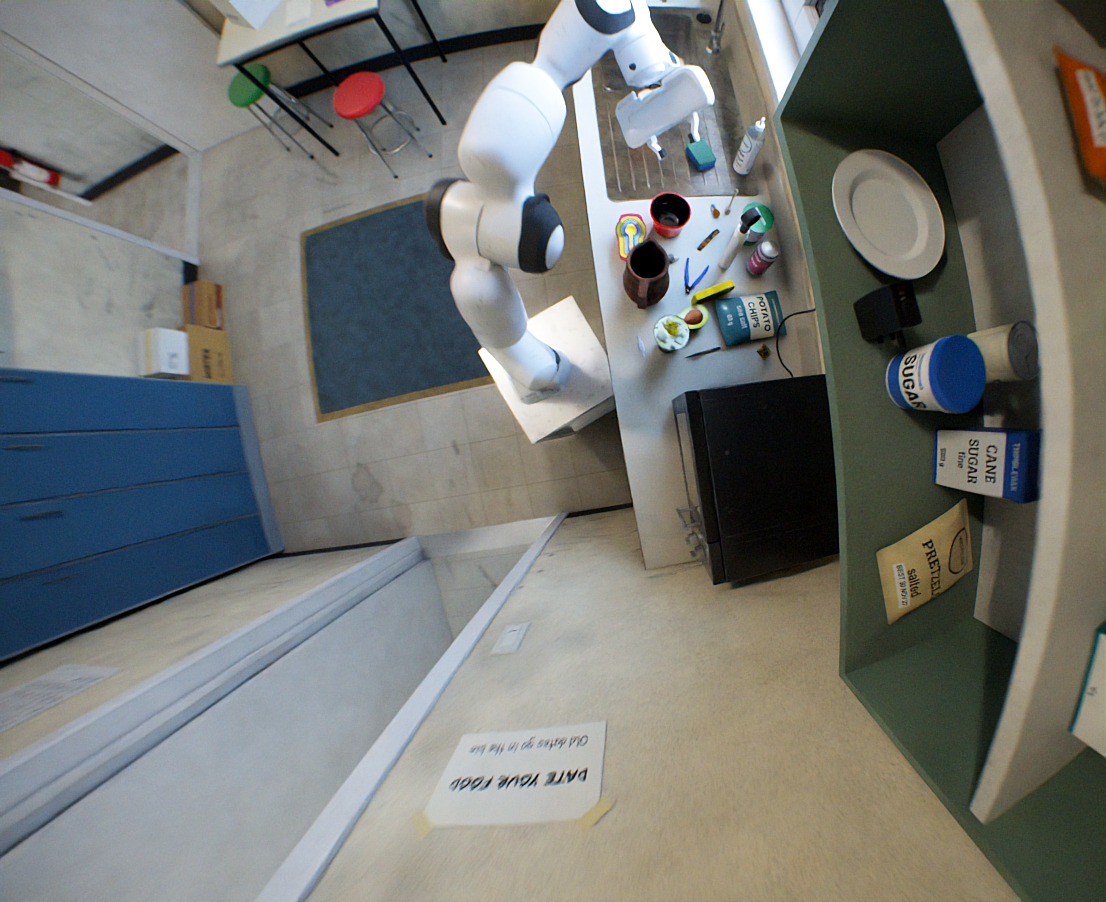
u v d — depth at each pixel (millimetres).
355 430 1581
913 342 382
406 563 1544
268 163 1275
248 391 1432
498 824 275
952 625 448
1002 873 150
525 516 1774
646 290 712
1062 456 147
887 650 431
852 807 258
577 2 285
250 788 508
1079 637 167
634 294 787
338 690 915
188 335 1128
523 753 379
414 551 1633
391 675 1208
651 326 885
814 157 340
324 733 799
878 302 323
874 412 383
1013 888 138
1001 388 377
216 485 1195
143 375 975
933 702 333
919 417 394
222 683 559
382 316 1537
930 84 261
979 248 356
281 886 161
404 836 248
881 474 394
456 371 1637
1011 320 341
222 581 1116
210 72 811
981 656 374
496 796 311
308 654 838
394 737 383
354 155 1380
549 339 1016
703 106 432
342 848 220
